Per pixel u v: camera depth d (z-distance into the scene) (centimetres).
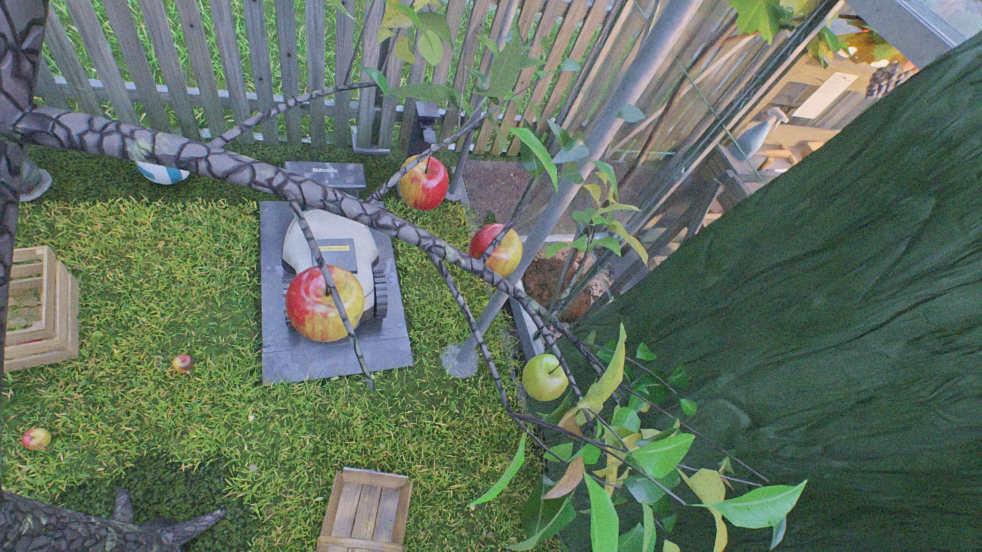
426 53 62.1
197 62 182.8
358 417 173.0
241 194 211.6
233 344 174.6
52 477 138.4
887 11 71.1
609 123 91.9
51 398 148.7
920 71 45.5
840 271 52.9
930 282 44.2
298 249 179.5
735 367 64.5
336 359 182.4
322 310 38.5
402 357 191.3
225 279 187.1
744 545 70.0
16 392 146.9
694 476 36.5
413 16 47.2
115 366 159.0
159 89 191.7
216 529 143.7
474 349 203.2
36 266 154.9
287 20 177.5
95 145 35.4
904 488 51.6
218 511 145.5
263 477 154.1
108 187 193.9
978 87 41.9
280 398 167.9
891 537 51.2
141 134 36.0
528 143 53.4
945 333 44.8
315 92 46.8
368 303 180.2
